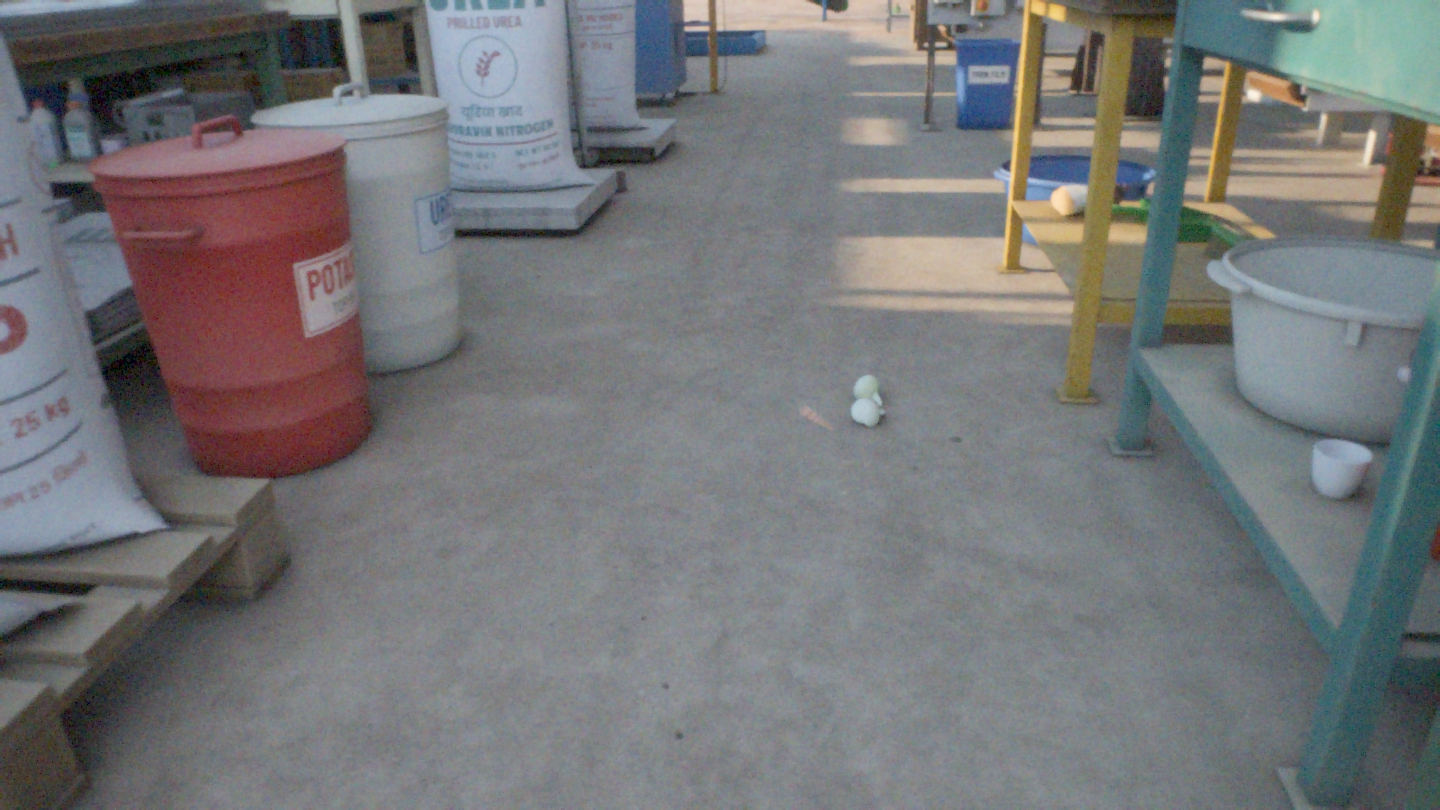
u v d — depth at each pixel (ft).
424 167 6.773
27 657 3.554
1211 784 3.450
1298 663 4.022
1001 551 4.849
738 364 7.157
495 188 10.921
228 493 4.576
